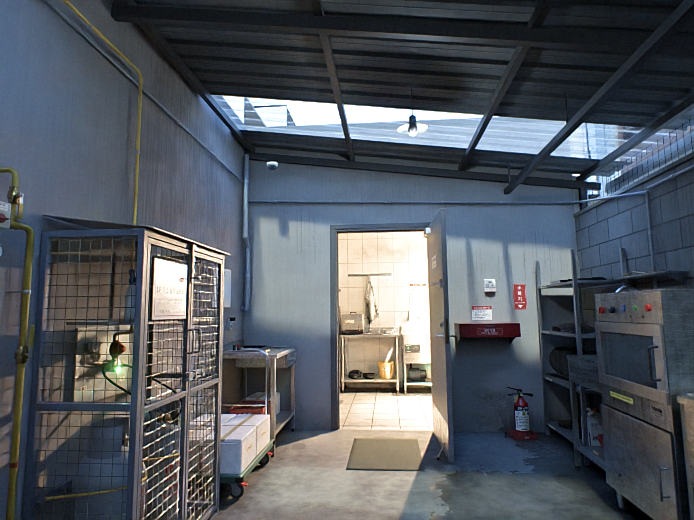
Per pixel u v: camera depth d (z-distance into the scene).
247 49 3.132
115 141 2.682
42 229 2.098
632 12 2.344
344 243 7.736
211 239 4.124
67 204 2.266
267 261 5.044
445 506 2.885
